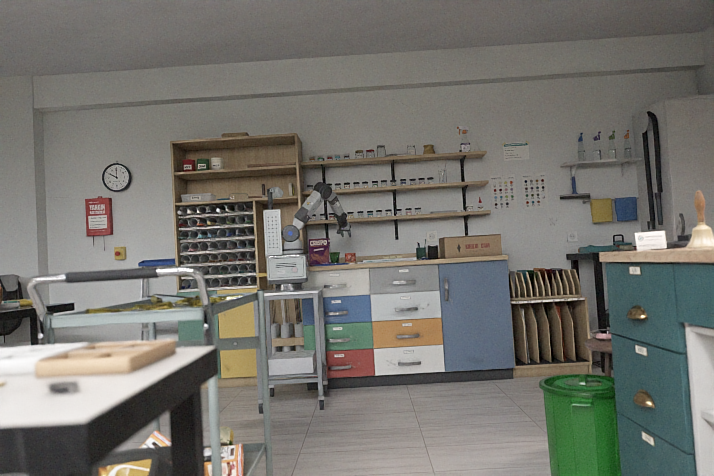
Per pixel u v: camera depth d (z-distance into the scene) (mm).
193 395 918
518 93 4525
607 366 2181
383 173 4523
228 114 4568
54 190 4574
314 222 4329
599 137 4367
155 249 4538
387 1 3559
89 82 4485
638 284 1602
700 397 1383
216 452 1334
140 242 4543
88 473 571
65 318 1352
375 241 4503
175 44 4035
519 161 4504
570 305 4212
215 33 3888
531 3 3710
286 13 3644
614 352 1788
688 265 1347
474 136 4519
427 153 4376
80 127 4590
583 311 3963
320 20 3779
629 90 4507
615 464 1922
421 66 4434
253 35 3959
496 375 3913
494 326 3857
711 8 3959
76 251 4551
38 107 4486
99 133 4584
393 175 4507
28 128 4455
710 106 3999
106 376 745
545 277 4072
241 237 4256
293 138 4318
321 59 4453
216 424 1338
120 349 833
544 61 4415
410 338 3865
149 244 4541
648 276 1542
